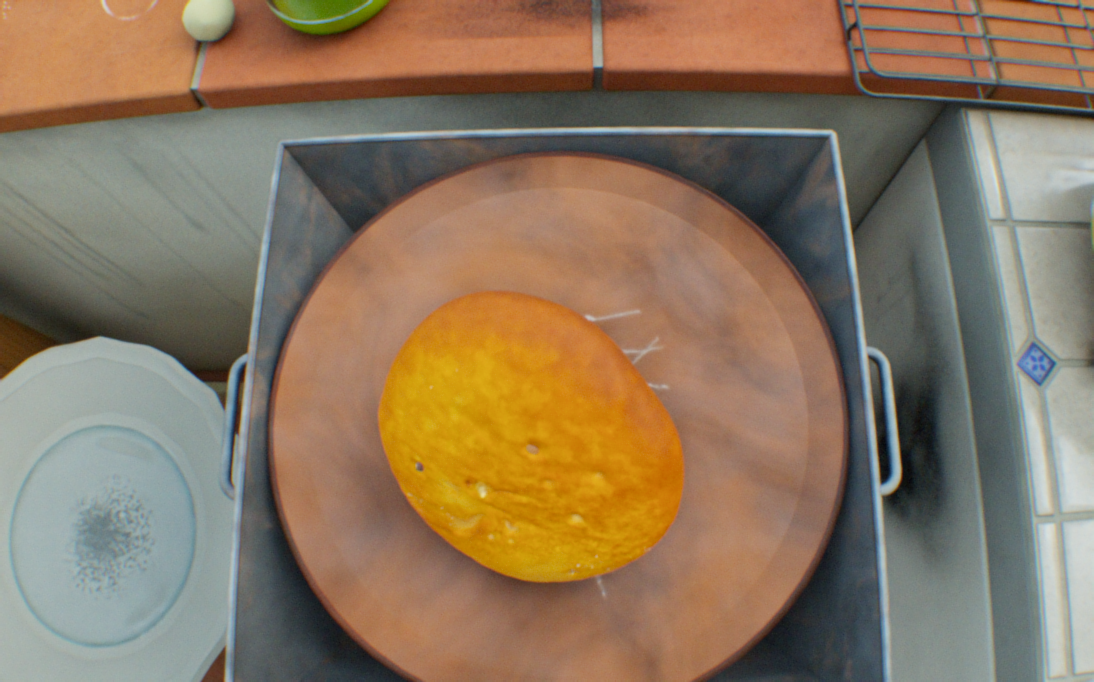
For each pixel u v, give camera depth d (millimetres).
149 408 771
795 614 464
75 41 567
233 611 401
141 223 802
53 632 714
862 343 440
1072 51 549
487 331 342
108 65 558
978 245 555
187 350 1276
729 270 475
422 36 555
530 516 365
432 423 359
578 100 614
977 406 561
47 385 761
